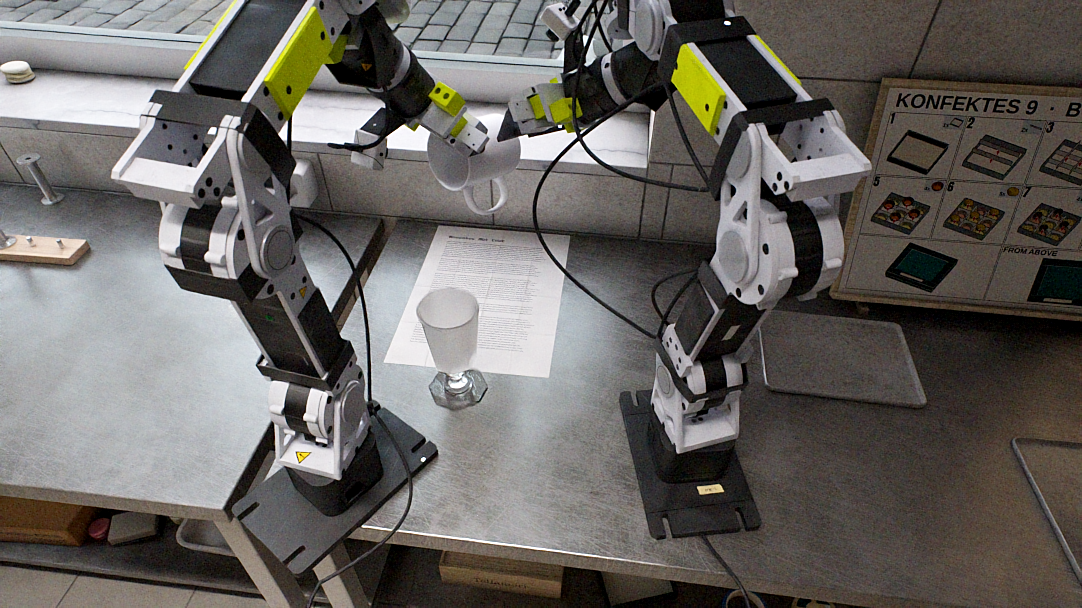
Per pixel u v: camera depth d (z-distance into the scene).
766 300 0.521
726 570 0.720
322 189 1.175
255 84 0.475
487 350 0.955
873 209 0.967
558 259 1.111
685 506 0.763
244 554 0.909
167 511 0.787
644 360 0.944
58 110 1.178
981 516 0.771
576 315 1.011
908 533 0.754
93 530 1.515
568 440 0.842
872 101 0.942
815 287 0.523
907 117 0.913
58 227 1.161
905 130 0.920
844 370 0.931
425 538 0.750
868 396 0.897
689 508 0.761
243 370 0.924
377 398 0.889
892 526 0.760
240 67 0.489
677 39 0.555
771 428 0.859
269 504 0.760
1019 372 0.935
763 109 0.488
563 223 1.157
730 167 0.504
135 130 1.142
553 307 1.024
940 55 0.889
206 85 0.483
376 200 1.176
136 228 1.162
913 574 0.719
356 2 0.555
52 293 1.036
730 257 0.530
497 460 0.819
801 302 1.038
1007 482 0.805
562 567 1.413
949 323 1.006
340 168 1.140
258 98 0.476
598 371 0.928
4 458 0.817
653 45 0.595
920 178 0.943
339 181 1.159
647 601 1.417
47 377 0.912
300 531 0.736
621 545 0.739
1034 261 0.970
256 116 0.463
